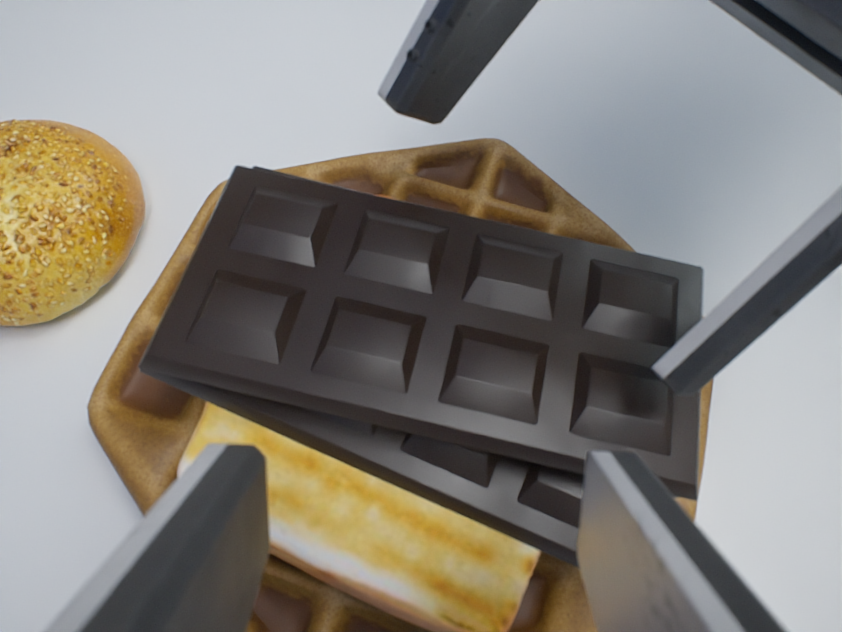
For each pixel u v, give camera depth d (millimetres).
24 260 200
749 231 255
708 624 62
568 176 262
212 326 158
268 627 173
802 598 196
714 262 248
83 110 265
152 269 234
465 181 243
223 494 88
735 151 273
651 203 258
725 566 72
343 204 181
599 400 153
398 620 171
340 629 172
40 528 193
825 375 229
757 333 122
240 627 92
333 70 282
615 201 258
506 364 156
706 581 69
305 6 298
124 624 60
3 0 290
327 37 290
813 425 220
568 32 300
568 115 277
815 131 280
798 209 261
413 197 238
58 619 61
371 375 156
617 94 284
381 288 169
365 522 160
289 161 259
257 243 171
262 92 274
